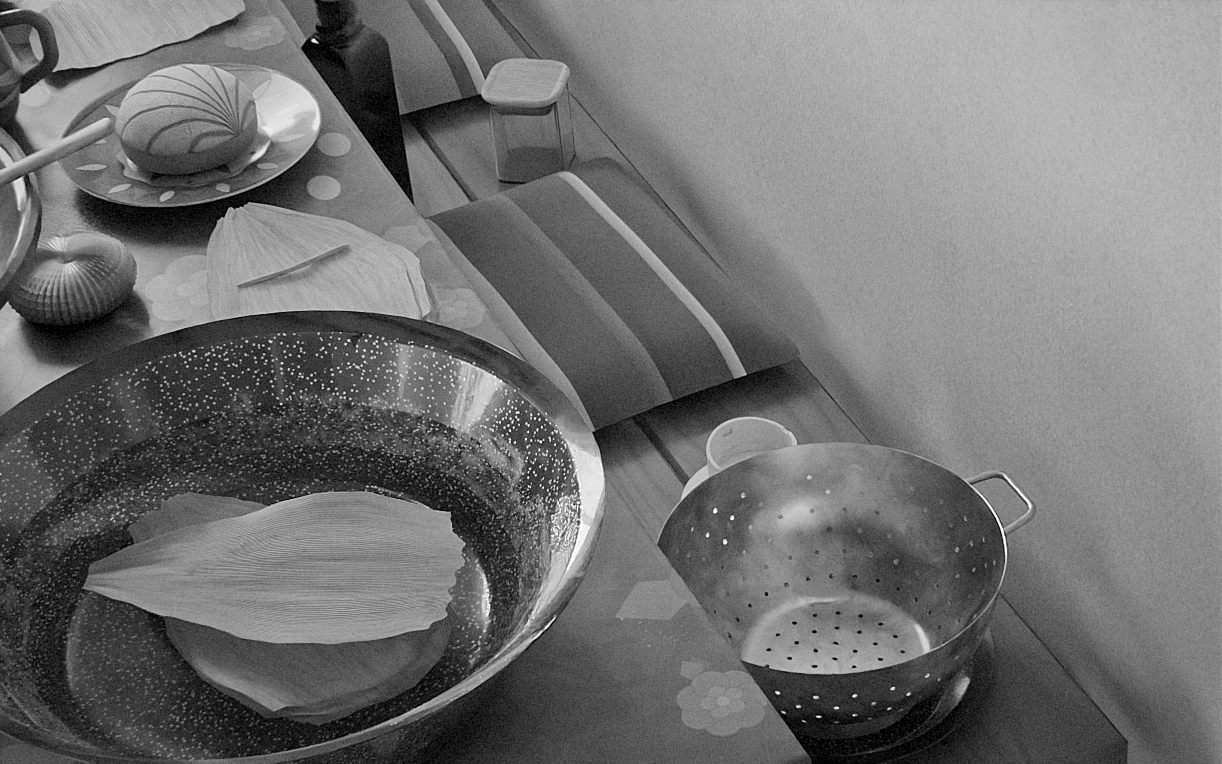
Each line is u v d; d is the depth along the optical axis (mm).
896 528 1989
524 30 2793
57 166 2006
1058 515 1947
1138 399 1771
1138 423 1782
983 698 1935
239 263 1838
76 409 1615
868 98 2024
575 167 2458
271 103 2027
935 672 1825
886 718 1914
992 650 1936
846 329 2218
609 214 2367
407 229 1906
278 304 1799
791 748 1484
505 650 1413
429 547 1540
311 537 1553
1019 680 1946
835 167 2128
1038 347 1888
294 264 1829
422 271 1813
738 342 2226
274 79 2045
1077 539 1930
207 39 2135
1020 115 1798
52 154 1747
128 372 1631
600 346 2218
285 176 1972
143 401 1636
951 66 1873
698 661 1543
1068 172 1760
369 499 1570
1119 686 1944
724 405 2220
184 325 1837
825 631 1971
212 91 1957
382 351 1638
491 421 1603
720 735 1495
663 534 1919
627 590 1594
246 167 1966
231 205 1947
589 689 1532
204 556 1549
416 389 1634
